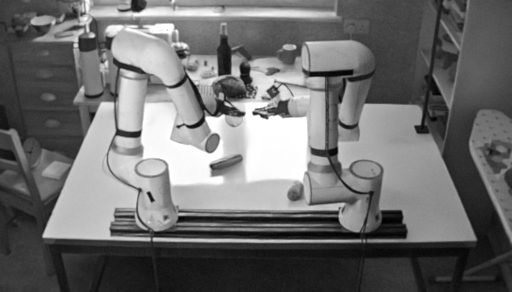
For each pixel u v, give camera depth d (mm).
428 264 3172
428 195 2347
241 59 3571
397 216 2177
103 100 3147
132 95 2017
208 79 3349
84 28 3461
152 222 2100
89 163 2533
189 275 3116
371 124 2809
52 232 2155
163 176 2025
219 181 2430
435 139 3400
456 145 3049
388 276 3103
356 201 2055
